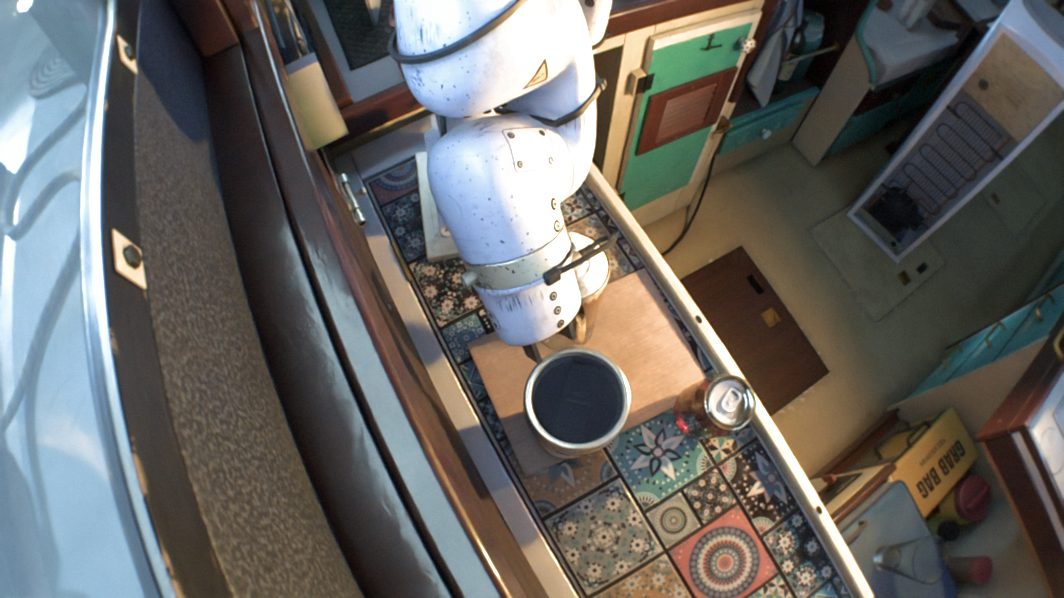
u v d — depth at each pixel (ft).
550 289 1.214
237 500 0.469
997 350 3.316
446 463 0.815
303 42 1.826
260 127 0.981
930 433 3.518
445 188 1.048
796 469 1.764
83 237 0.407
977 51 3.357
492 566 0.690
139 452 0.342
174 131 0.735
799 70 4.839
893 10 4.585
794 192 5.627
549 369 1.432
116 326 0.385
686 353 1.975
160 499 0.340
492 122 1.037
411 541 0.689
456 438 1.583
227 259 0.792
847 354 4.878
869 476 3.141
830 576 1.645
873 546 2.695
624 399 1.346
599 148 3.812
